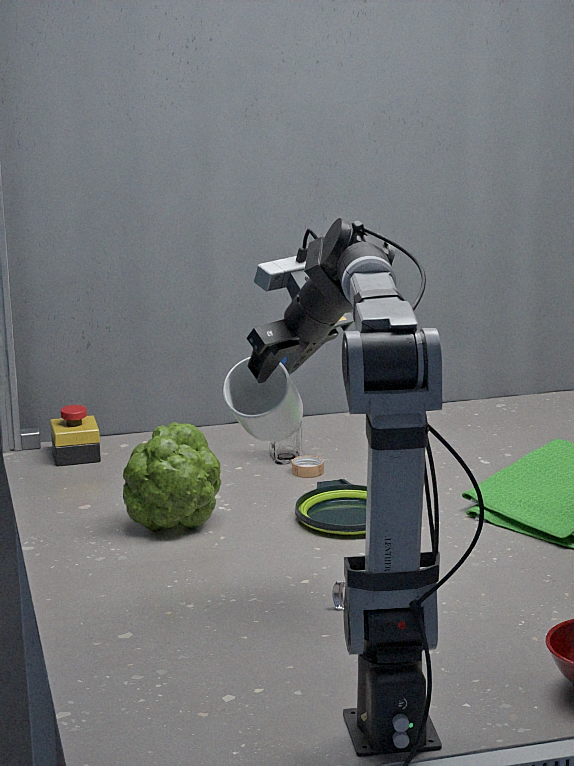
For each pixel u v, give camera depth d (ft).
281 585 6.626
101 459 8.044
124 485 7.113
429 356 5.032
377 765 5.316
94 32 7.735
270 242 8.266
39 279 8.032
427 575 5.278
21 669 9.244
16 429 8.136
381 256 5.590
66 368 8.213
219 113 7.997
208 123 7.997
